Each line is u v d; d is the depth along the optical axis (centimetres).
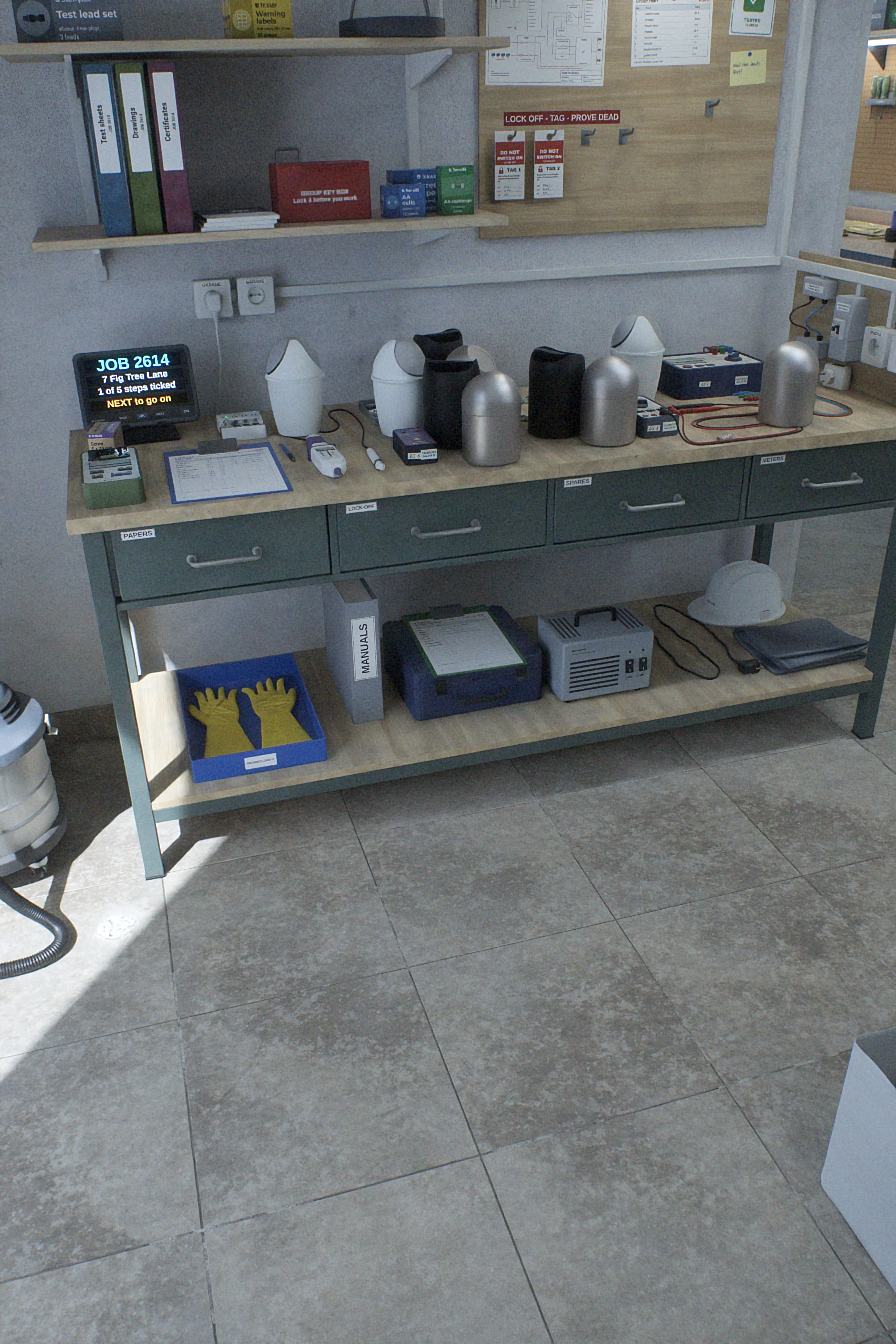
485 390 207.7
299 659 284.2
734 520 238.7
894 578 258.7
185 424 248.0
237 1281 153.7
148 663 283.9
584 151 255.4
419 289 260.2
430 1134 175.6
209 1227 161.4
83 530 193.5
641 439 229.4
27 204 227.6
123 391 233.1
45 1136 176.3
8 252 230.7
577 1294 151.0
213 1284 153.3
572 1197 164.7
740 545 322.4
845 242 512.8
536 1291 151.5
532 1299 150.5
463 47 209.3
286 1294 151.8
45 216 229.6
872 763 270.2
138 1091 184.4
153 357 235.1
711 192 269.0
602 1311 148.7
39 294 236.2
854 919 219.2
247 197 239.7
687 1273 153.3
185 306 246.4
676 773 268.6
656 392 265.7
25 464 251.8
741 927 218.0
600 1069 186.8
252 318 251.9
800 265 274.7
